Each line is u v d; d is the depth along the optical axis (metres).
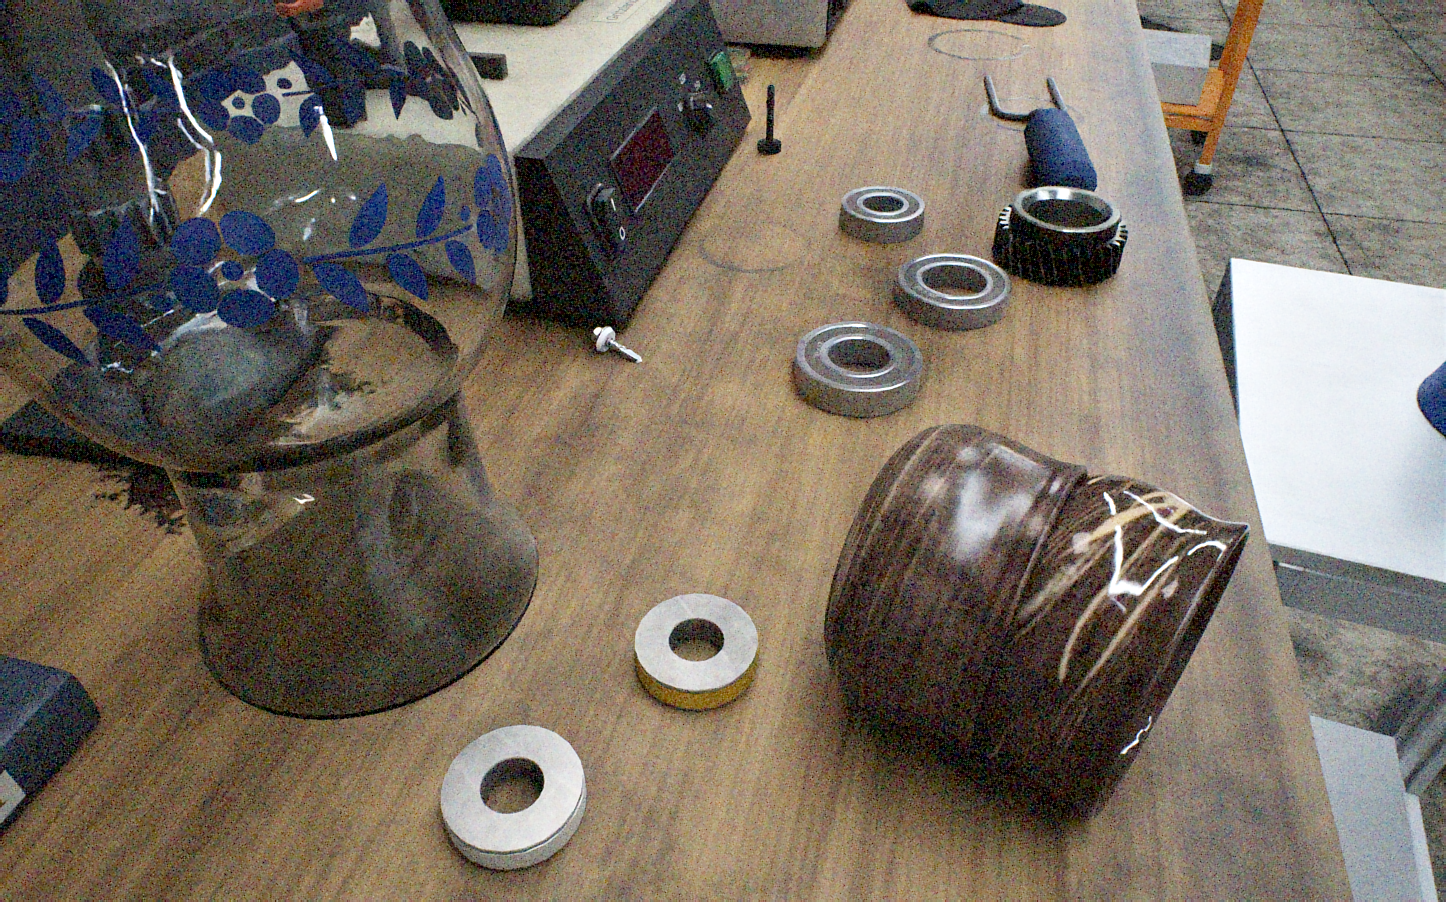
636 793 0.314
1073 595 0.257
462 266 0.259
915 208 0.605
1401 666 1.455
